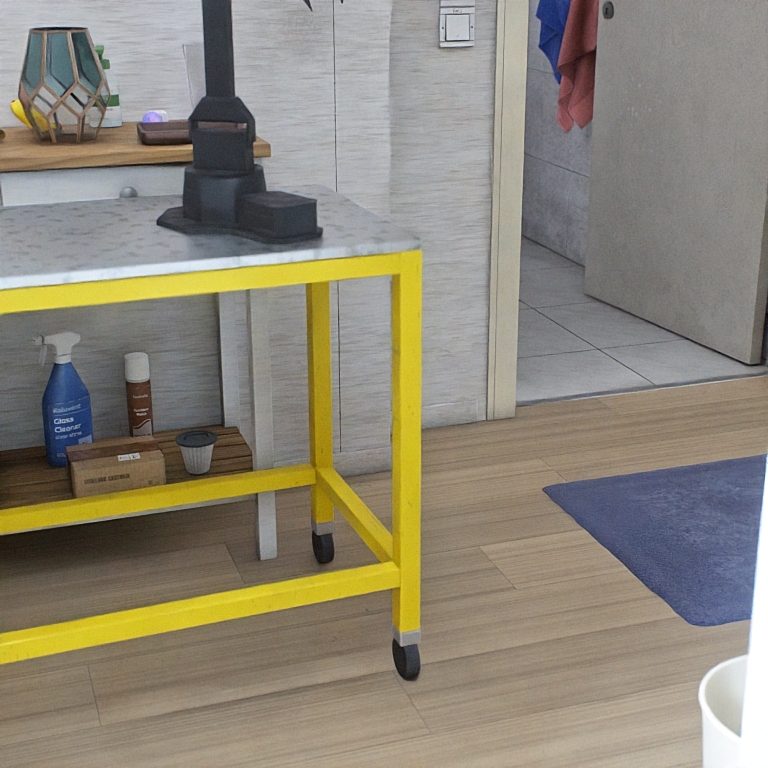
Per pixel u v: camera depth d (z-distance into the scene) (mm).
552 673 2176
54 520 2314
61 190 2217
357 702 2096
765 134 3475
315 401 2426
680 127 3795
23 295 1731
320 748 1980
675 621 2337
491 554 2584
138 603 2404
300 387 2852
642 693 2120
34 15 2438
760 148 3500
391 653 2235
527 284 4527
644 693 2120
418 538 2078
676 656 2227
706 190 3728
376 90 2696
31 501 2424
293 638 2283
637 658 2220
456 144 3027
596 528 2683
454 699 2103
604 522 2713
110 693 2125
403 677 2151
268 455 2495
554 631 2304
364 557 2573
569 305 4275
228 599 1995
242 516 2754
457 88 2985
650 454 3071
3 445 2677
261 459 2492
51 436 2549
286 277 1859
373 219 2049
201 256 1821
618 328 4029
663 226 3934
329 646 2257
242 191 1975
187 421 2791
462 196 3074
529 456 3060
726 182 3645
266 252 1843
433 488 2887
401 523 2057
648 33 3870
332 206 2144
